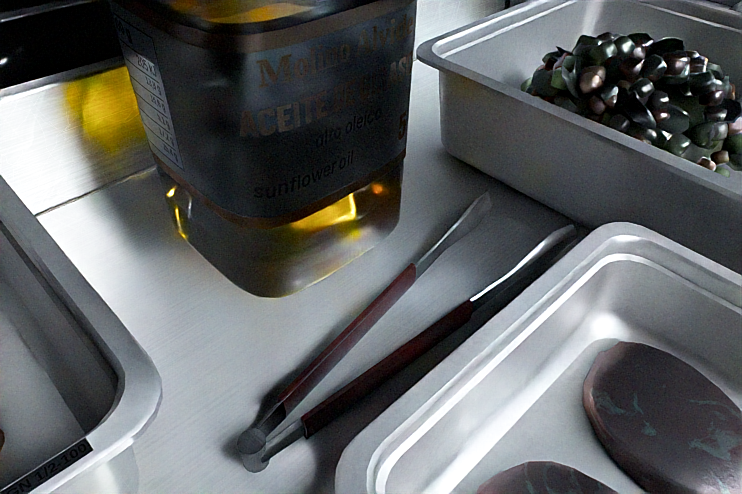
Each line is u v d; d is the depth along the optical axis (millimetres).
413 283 400
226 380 344
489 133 477
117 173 488
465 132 497
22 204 309
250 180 320
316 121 316
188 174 355
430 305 394
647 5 610
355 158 357
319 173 340
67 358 322
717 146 483
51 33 431
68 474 198
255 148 305
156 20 286
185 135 329
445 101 496
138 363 233
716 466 292
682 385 328
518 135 454
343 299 397
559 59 524
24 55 426
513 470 291
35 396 332
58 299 274
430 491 293
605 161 407
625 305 376
